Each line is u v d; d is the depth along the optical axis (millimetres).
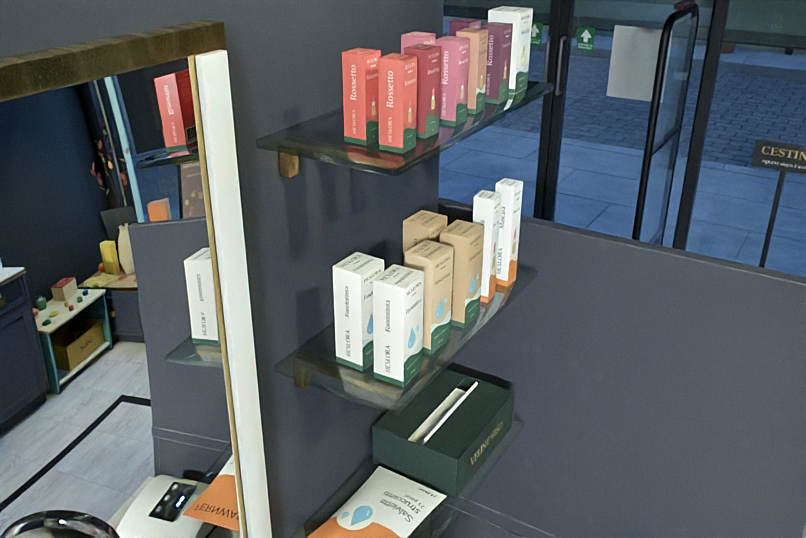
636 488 1085
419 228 858
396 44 871
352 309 772
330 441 950
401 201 963
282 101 725
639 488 1082
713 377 963
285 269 790
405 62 635
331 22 761
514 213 925
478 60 756
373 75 669
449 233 837
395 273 751
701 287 928
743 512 1011
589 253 988
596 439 1089
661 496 1068
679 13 2306
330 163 815
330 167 816
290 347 830
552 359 1078
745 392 948
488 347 1128
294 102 741
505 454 1188
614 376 1036
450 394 1100
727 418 973
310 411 894
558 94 3508
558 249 1009
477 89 770
